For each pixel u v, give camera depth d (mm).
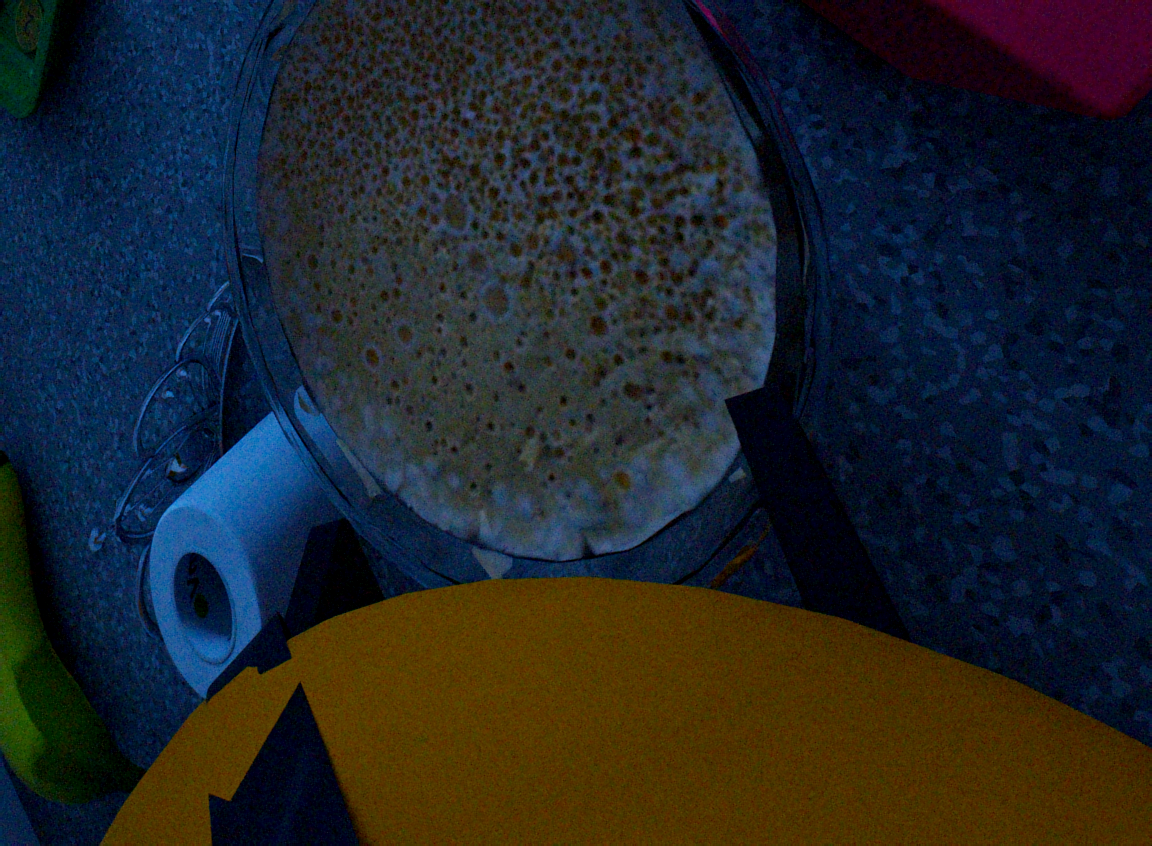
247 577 178
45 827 335
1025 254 147
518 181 111
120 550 308
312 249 134
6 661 307
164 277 296
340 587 65
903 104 159
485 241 114
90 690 318
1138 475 137
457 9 118
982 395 150
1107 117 85
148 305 301
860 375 162
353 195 129
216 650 186
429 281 120
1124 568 138
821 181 167
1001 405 149
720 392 94
